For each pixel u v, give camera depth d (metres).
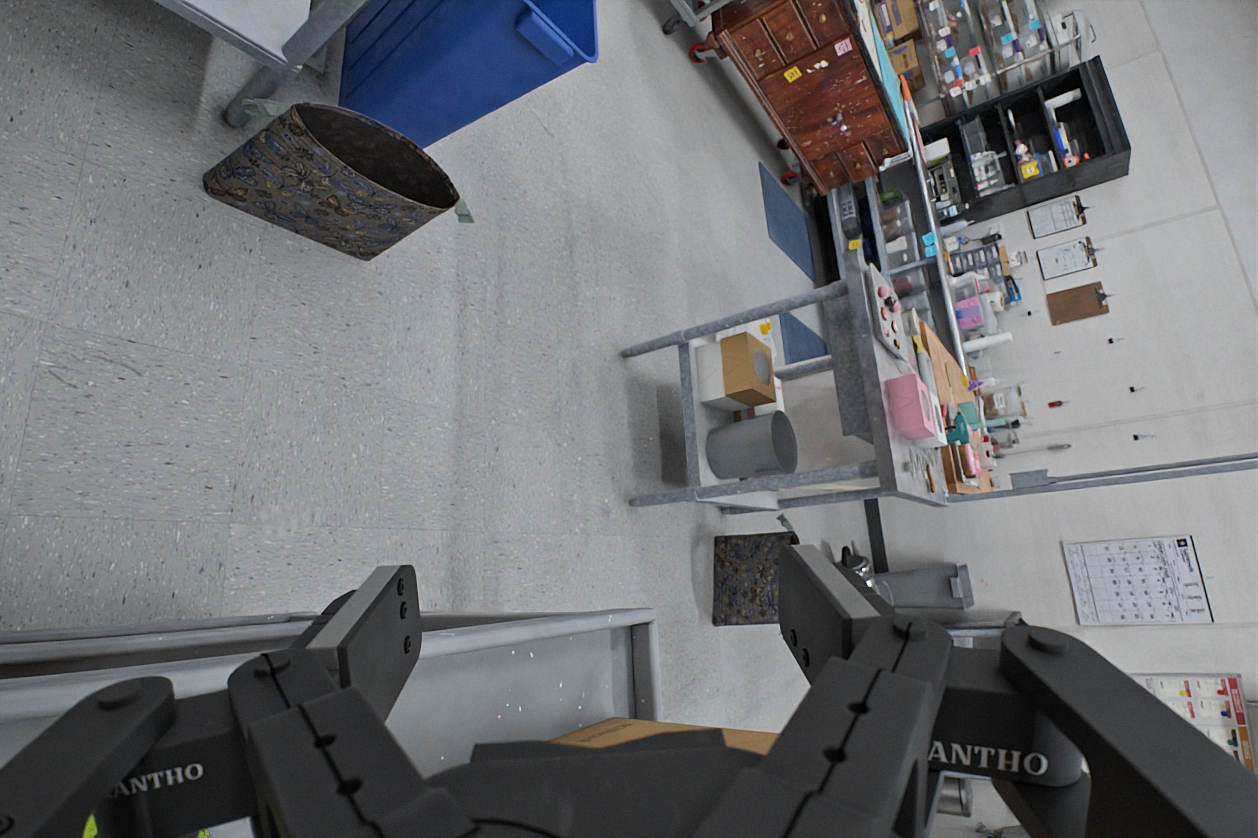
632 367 2.325
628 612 0.604
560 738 0.521
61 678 0.285
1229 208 3.598
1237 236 3.553
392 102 1.369
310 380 1.288
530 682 0.518
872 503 4.527
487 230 1.825
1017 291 4.051
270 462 1.188
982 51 4.643
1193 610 3.368
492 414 1.696
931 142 4.503
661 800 0.064
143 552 0.992
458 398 1.608
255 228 1.253
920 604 3.796
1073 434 3.873
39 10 1.003
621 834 0.060
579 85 2.423
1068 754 0.085
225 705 0.089
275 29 1.090
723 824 0.050
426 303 1.583
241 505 1.129
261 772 0.065
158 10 1.172
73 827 0.064
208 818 0.083
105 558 0.950
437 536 1.470
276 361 1.236
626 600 2.014
